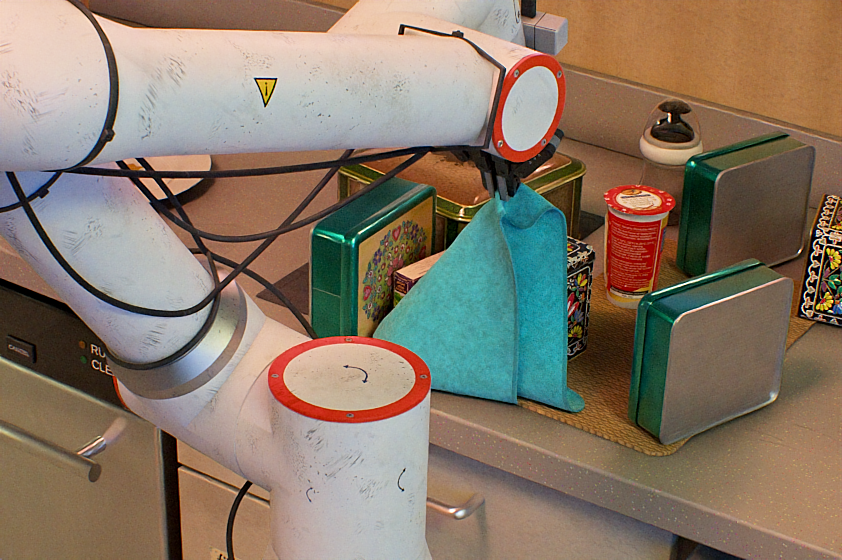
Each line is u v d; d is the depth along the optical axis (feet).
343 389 4.265
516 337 5.431
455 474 5.692
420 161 6.329
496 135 4.181
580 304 5.717
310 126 3.748
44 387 6.657
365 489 4.246
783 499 5.138
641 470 5.259
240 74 3.562
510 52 4.204
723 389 5.421
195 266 4.338
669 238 6.604
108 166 4.014
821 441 5.414
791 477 5.239
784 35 6.741
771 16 6.741
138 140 3.414
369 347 4.442
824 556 4.925
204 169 6.872
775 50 6.786
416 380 4.311
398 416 4.195
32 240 3.947
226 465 4.507
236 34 3.642
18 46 3.260
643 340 5.283
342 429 4.164
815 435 5.444
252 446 4.356
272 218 6.655
